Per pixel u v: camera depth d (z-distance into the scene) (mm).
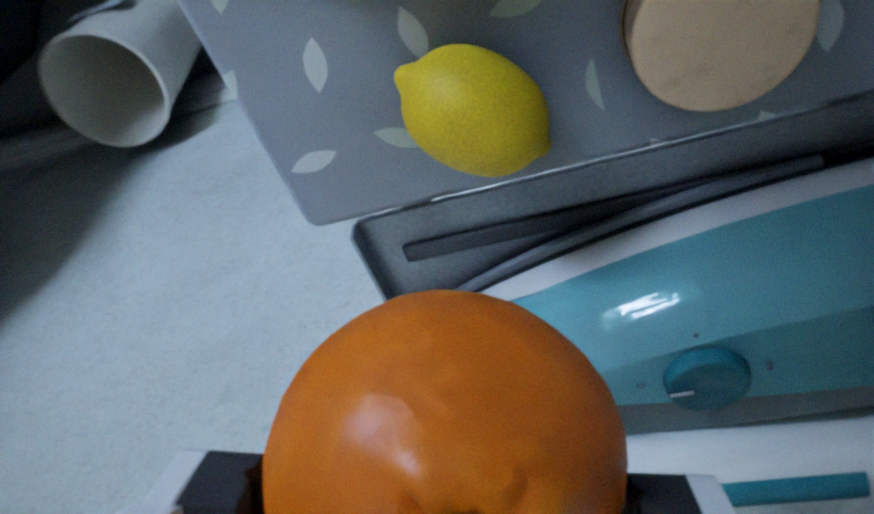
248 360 717
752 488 307
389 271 445
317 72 347
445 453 94
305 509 101
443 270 441
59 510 654
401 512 94
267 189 961
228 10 330
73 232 1070
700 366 346
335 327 708
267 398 667
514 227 409
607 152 366
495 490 92
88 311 890
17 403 799
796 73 330
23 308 952
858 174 345
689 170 381
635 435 337
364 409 100
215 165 1071
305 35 335
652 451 325
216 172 1052
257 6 327
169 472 116
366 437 98
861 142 361
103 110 1198
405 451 94
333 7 325
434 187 388
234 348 738
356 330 111
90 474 674
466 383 100
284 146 377
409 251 427
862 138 361
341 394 103
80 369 805
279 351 710
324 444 101
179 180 1075
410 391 99
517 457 94
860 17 311
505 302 119
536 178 392
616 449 107
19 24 1211
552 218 403
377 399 100
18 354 873
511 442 96
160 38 1119
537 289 400
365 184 390
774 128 361
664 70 311
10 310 961
